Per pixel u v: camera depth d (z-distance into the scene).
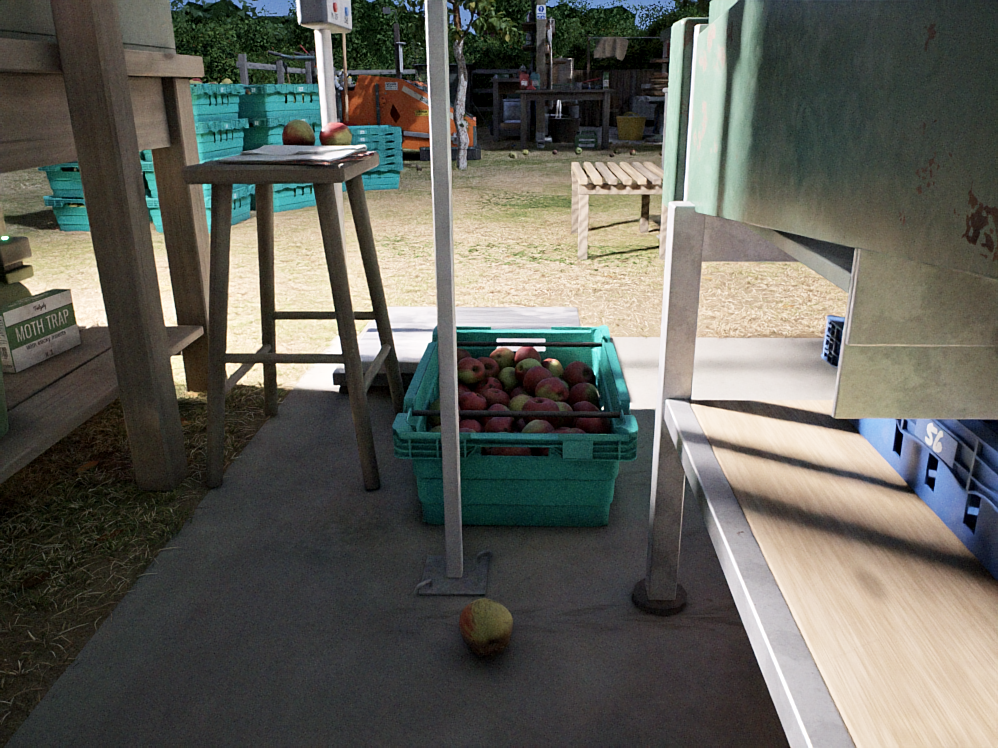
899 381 0.520
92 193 1.283
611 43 15.103
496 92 11.063
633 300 2.800
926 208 0.380
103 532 1.348
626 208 4.871
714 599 1.148
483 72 15.840
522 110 9.678
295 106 4.826
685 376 1.011
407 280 3.092
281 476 1.530
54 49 1.229
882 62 0.429
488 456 1.289
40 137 1.287
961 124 0.348
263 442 1.679
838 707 0.510
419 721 0.930
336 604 1.146
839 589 0.629
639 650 1.045
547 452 1.294
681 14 16.531
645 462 1.574
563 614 1.120
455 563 1.189
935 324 0.500
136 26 1.560
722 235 1.003
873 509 0.748
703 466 0.838
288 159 1.311
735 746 0.889
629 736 0.905
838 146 0.493
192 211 1.809
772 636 0.576
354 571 1.225
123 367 1.385
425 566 1.229
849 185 0.475
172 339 1.788
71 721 0.931
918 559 0.667
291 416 1.813
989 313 0.496
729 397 1.900
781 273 3.189
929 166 0.377
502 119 12.597
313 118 4.936
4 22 1.167
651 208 4.882
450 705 0.954
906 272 0.490
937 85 0.370
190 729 0.919
